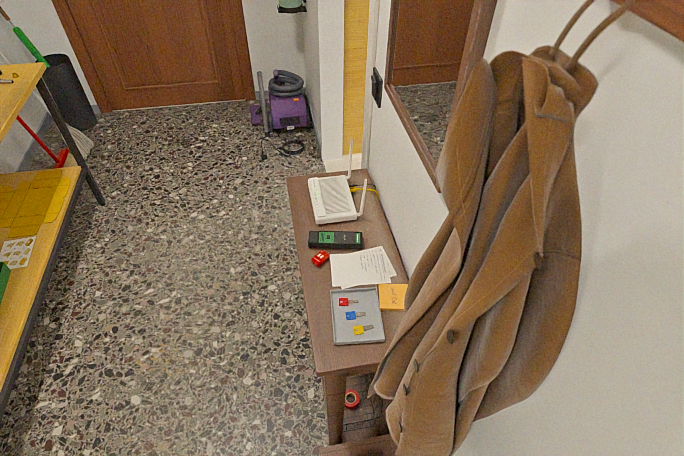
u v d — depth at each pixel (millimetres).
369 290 1126
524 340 598
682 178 357
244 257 2309
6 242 1965
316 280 1151
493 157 439
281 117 2979
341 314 1075
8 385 1528
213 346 1947
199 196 2640
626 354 442
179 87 3259
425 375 624
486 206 445
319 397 1791
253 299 2124
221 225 2471
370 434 1502
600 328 475
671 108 359
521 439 684
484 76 375
